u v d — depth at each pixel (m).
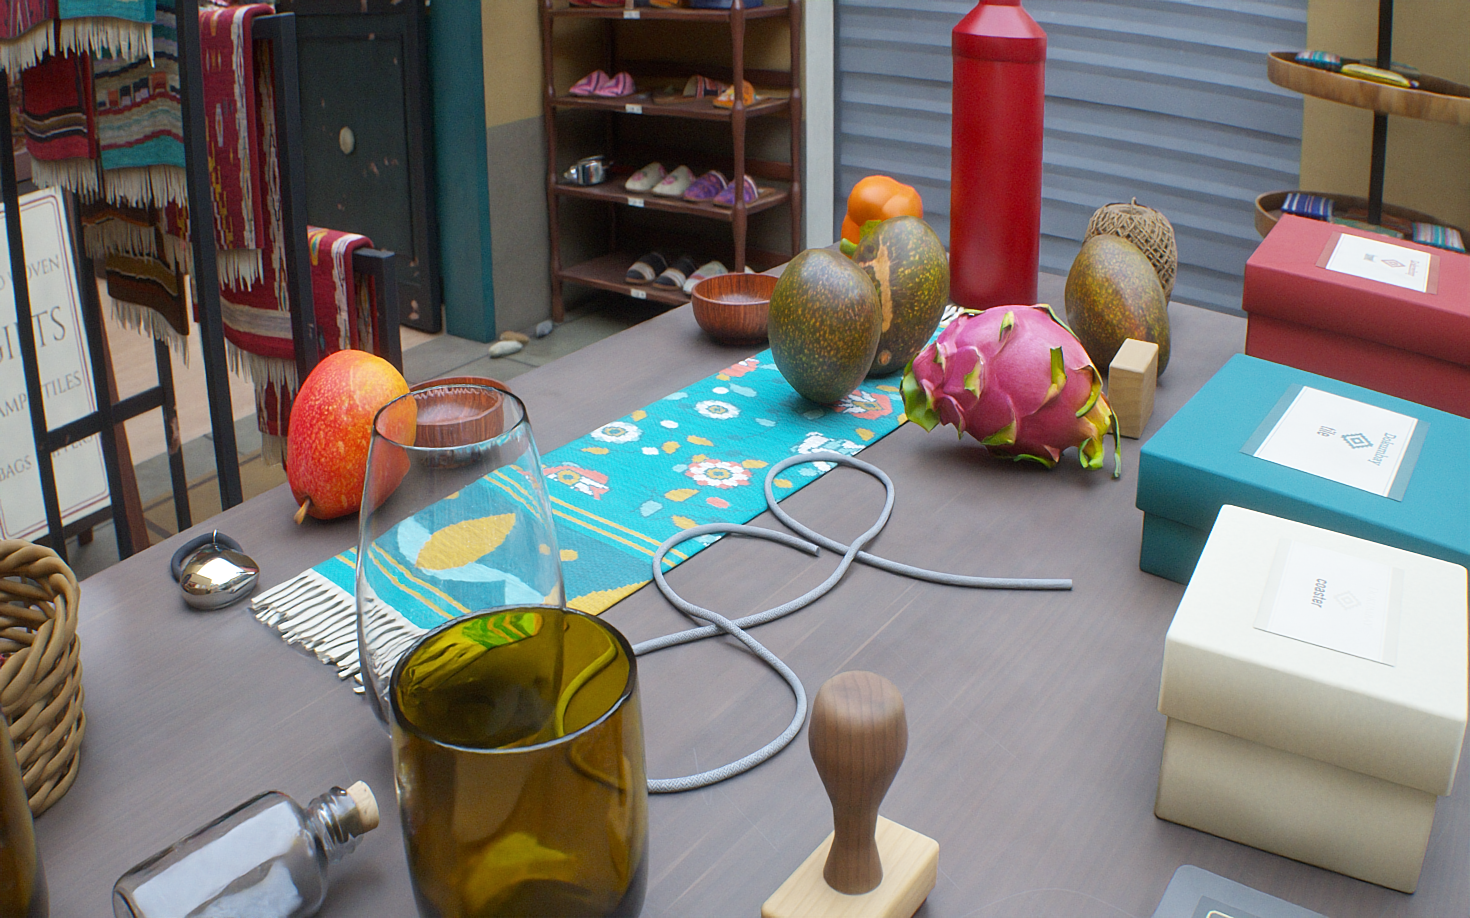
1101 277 0.838
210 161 1.426
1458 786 0.438
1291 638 0.411
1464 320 0.653
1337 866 0.403
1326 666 0.393
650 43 3.896
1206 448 0.590
